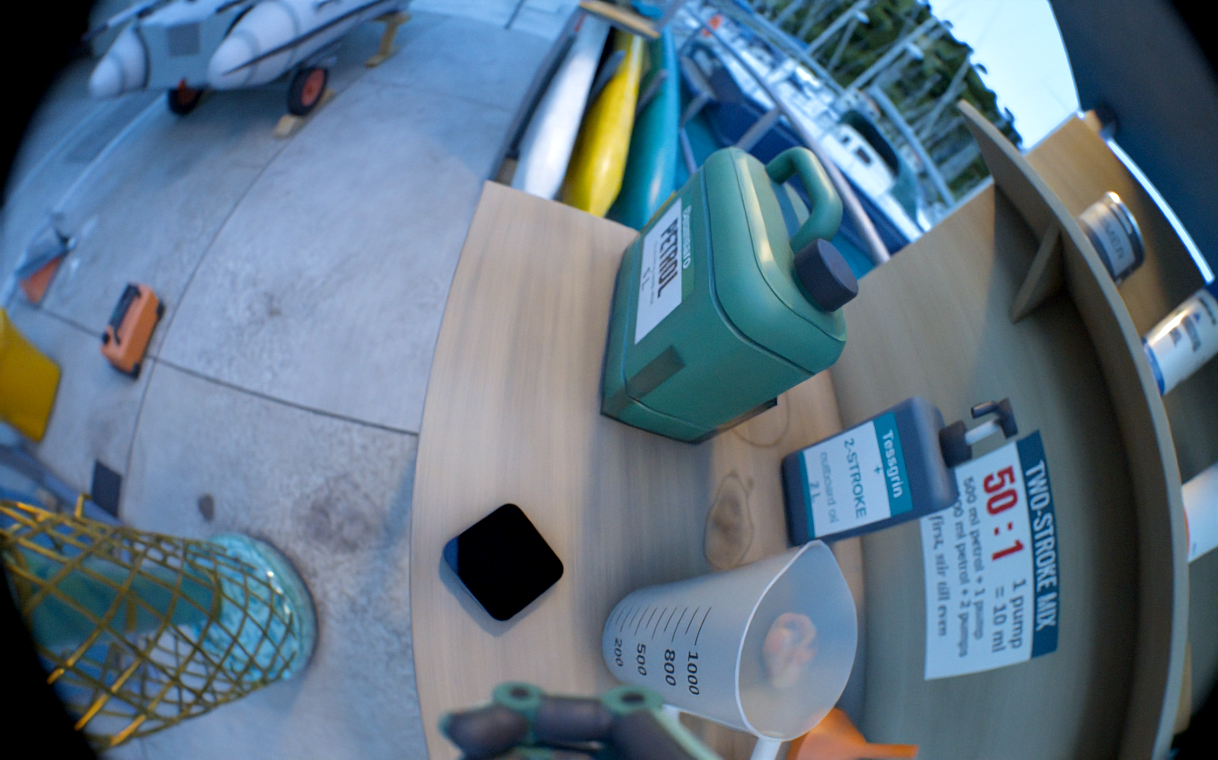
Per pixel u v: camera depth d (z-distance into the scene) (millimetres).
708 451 416
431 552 242
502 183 1611
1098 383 207
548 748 57
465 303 340
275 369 836
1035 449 288
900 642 375
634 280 389
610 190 1120
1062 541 214
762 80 1106
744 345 254
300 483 779
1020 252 325
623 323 376
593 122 1233
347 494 853
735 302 238
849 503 360
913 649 351
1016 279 335
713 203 293
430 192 1398
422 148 1466
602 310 422
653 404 331
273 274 908
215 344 708
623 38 1352
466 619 232
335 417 919
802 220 313
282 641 407
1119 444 165
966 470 379
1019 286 331
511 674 226
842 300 230
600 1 950
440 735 170
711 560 360
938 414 335
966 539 349
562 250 429
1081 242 155
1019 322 331
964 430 294
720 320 250
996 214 358
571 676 247
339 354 984
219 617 357
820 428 547
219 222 780
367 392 999
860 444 366
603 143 1112
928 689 296
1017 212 322
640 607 260
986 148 280
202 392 638
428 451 273
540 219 432
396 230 1250
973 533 342
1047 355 287
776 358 264
